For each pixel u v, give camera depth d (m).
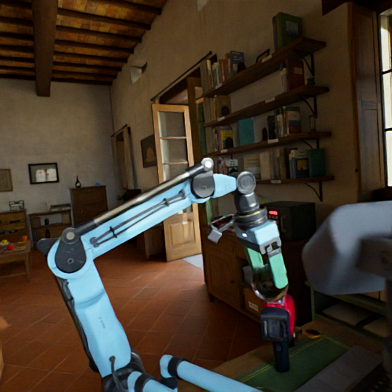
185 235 4.637
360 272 0.177
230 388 0.270
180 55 3.852
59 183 6.817
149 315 2.768
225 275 2.630
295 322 2.071
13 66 5.682
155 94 4.756
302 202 2.187
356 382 0.692
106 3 3.866
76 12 4.073
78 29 4.528
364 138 1.746
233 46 2.863
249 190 0.565
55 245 0.435
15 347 2.382
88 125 7.119
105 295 0.481
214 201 3.262
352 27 1.665
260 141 2.457
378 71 1.820
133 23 4.490
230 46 2.905
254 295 2.344
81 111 7.030
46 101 6.643
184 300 3.040
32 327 2.708
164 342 2.283
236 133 2.984
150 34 4.668
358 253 0.165
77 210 6.644
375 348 0.838
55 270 0.436
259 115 2.653
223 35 2.984
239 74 2.456
